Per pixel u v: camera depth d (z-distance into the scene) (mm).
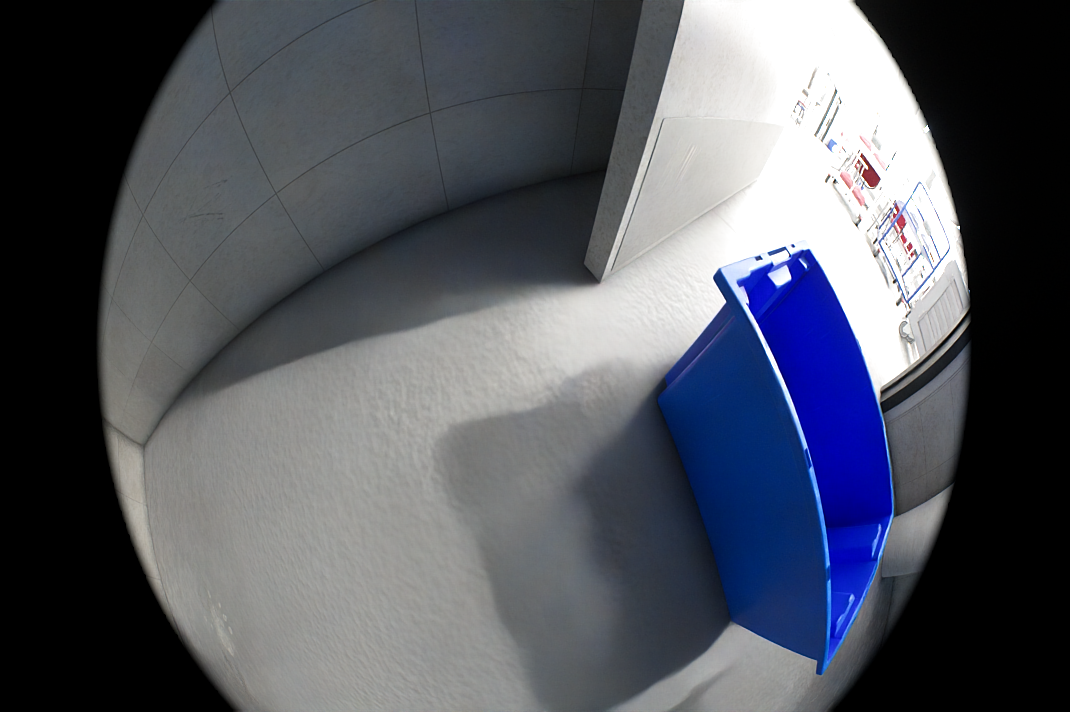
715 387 245
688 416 306
